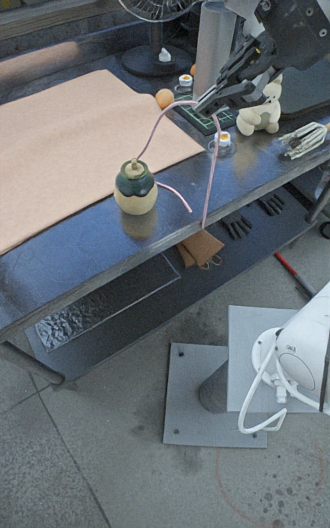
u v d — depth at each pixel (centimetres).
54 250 51.3
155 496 104.2
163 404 121.6
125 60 81.6
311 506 102.4
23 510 99.8
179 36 94.0
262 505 102.8
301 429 116.6
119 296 117.1
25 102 72.1
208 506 102.7
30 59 74.3
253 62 28.0
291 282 150.3
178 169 61.2
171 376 126.1
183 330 137.3
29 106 71.1
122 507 101.9
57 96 73.6
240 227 134.9
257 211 139.7
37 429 114.5
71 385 112.0
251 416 118.3
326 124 65.8
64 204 55.5
